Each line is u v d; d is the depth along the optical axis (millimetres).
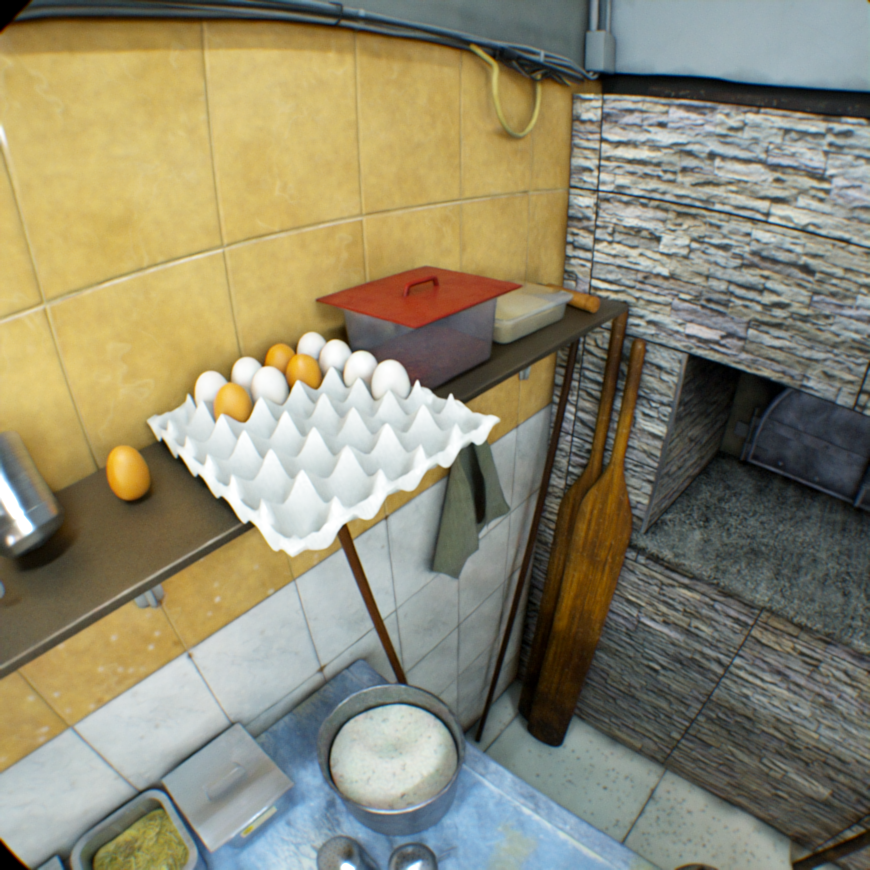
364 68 574
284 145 542
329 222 637
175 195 469
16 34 299
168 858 593
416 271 746
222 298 561
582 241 1077
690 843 1337
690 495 1409
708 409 1305
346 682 983
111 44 355
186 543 413
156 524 432
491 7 683
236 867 645
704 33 786
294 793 771
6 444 354
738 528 1279
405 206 723
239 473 476
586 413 1260
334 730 767
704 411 1281
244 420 530
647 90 941
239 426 521
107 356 475
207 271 534
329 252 655
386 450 484
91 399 475
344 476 453
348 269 690
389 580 1029
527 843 699
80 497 461
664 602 1321
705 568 1165
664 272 983
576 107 941
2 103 313
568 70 854
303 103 536
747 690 1226
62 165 369
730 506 1359
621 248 1023
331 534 395
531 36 778
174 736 701
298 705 934
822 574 1107
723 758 1378
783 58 720
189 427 526
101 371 475
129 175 422
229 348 592
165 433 510
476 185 821
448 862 675
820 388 850
